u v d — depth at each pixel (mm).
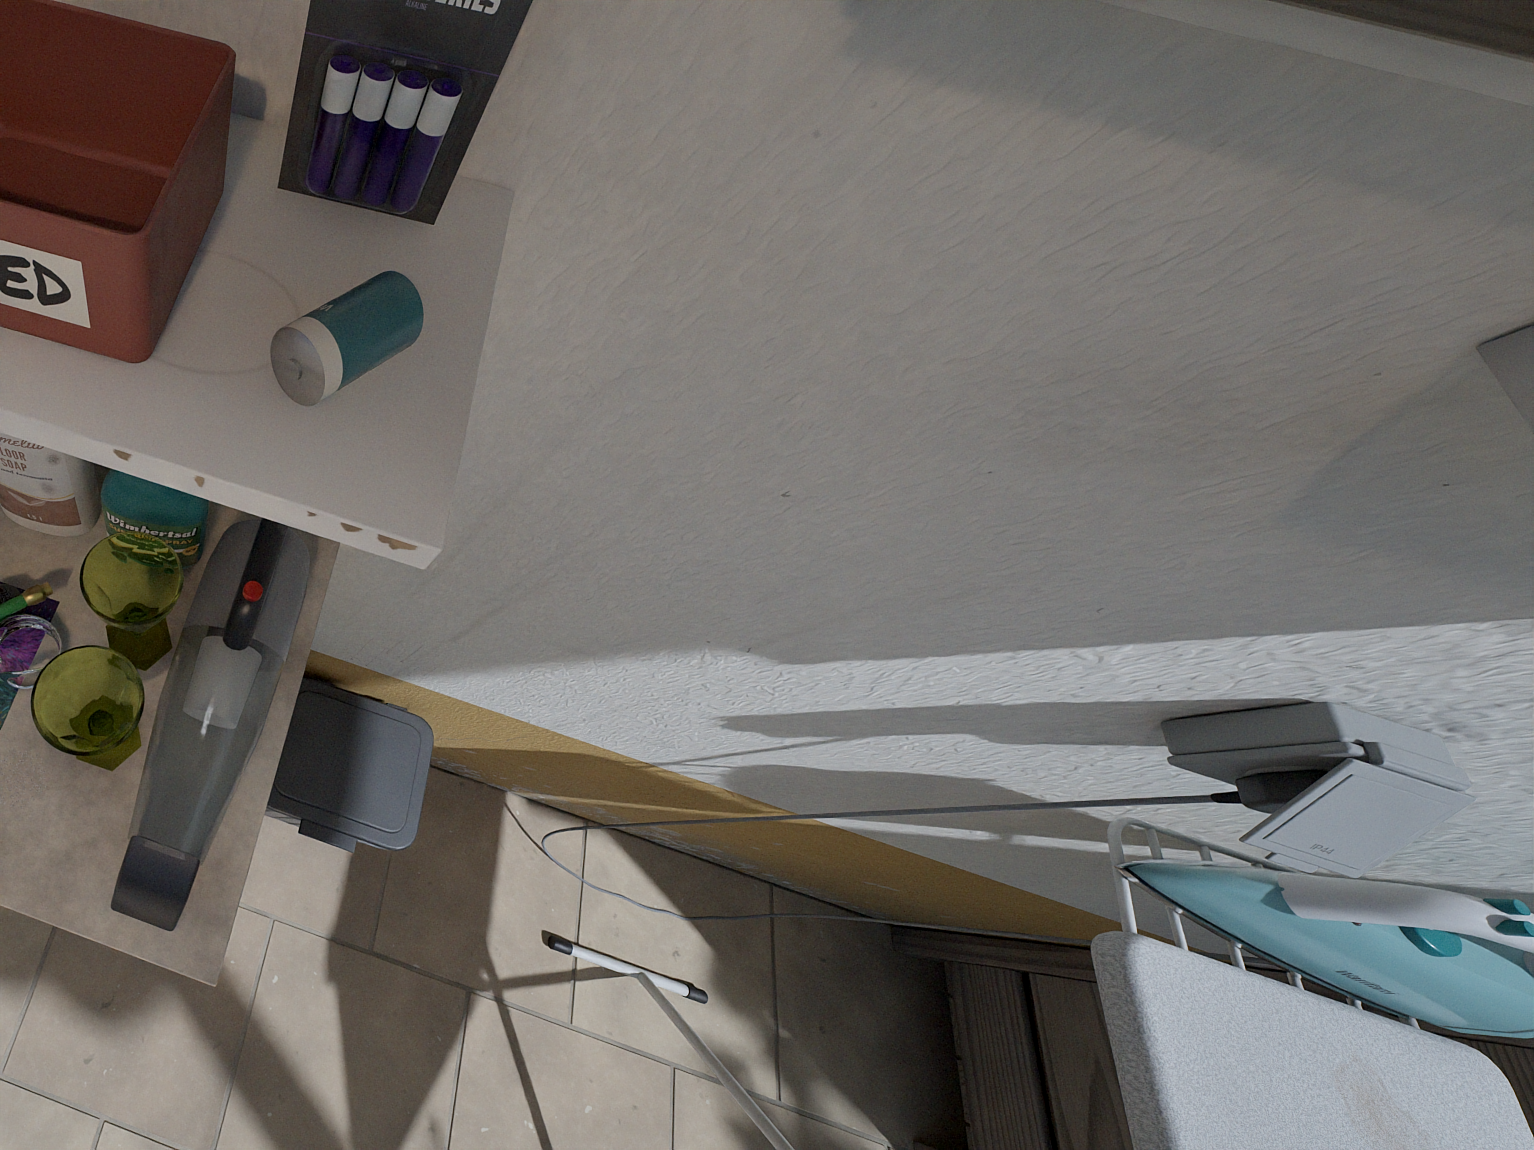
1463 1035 758
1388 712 436
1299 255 251
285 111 324
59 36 263
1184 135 233
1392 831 432
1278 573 372
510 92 287
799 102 259
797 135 268
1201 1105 505
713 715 769
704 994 1269
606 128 287
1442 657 386
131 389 254
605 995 1281
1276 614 396
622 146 291
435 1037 1233
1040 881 896
